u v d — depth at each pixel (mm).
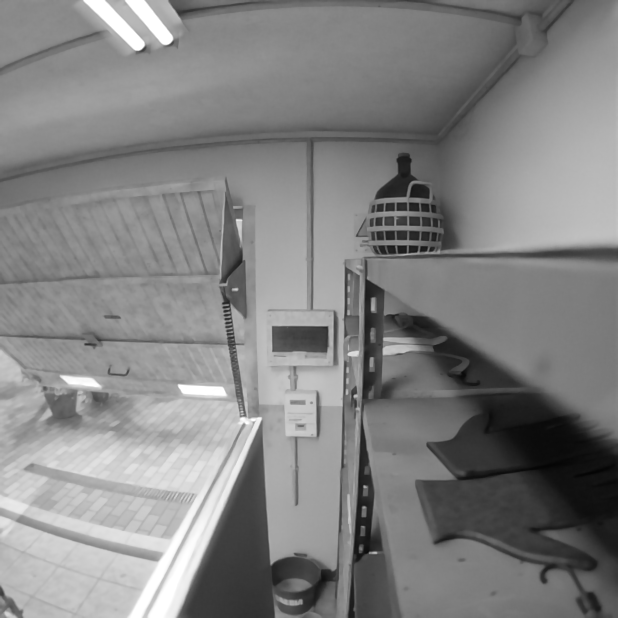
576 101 581
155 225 1662
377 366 660
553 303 82
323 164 1691
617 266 57
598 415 62
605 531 258
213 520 257
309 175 1677
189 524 250
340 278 1762
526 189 857
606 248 104
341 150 1677
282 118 1494
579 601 184
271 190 1721
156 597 179
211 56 932
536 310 90
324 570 2008
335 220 1726
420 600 227
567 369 75
